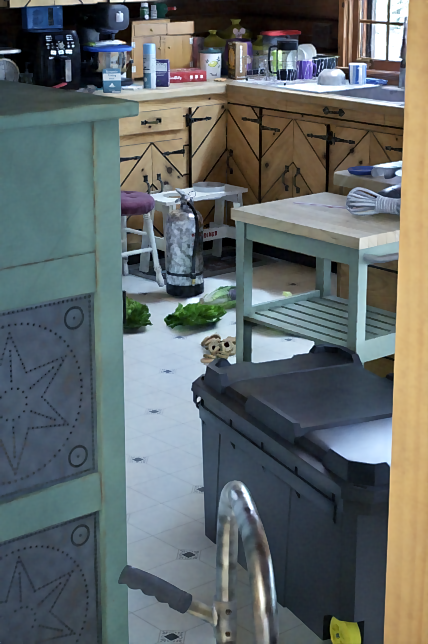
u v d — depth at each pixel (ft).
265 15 25.960
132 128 22.779
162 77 23.416
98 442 6.790
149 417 16.608
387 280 15.337
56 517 6.693
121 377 6.759
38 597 6.763
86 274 6.497
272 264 23.932
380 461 10.685
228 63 24.690
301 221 14.030
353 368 13.138
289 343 19.494
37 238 6.272
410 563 2.866
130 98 22.601
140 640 11.485
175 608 6.855
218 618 6.887
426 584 2.842
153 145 23.139
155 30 24.296
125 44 24.199
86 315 6.585
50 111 6.106
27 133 6.118
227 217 24.528
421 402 2.760
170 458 15.349
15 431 6.457
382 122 21.431
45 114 6.088
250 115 23.582
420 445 2.783
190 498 14.292
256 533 5.840
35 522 6.615
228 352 18.889
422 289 2.702
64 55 22.703
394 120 21.241
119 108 6.343
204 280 22.877
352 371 13.050
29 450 6.535
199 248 21.733
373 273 15.480
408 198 2.687
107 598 7.011
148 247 23.125
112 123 6.397
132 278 23.003
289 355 18.959
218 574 6.845
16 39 23.023
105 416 6.746
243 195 24.095
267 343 19.493
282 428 11.653
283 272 23.393
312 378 12.852
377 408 11.975
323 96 22.236
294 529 11.629
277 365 13.172
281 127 23.058
